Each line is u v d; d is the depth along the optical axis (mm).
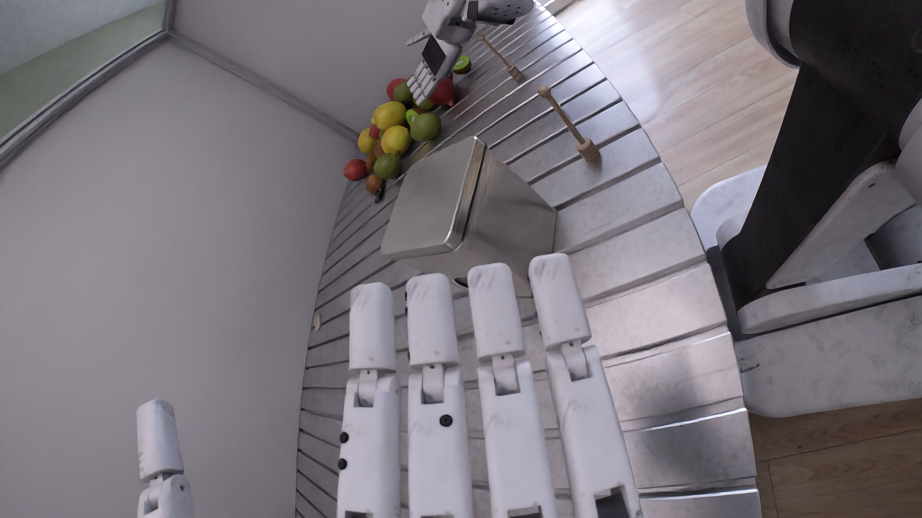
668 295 201
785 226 205
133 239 444
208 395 491
